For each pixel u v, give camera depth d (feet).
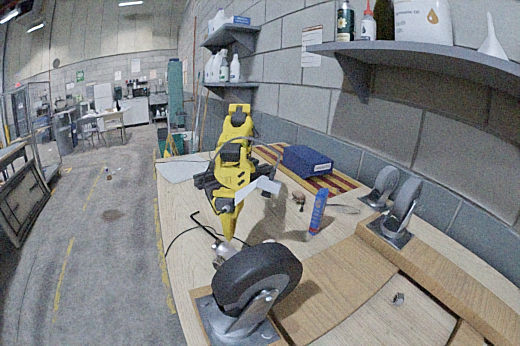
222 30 3.821
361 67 1.868
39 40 9.598
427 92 1.372
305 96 3.038
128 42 15.824
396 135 1.803
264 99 4.197
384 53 1.230
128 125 18.070
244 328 0.609
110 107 15.959
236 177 1.118
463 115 1.079
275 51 3.511
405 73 1.535
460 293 0.580
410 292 0.876
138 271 3.930
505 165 0.727
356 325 0.765
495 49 0.436
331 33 2.254
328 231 1.517
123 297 3.165
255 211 1.759
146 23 15.840
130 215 5.856
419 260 0.912
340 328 0.766
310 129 3.102
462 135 1.123
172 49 18.554
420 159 1.578
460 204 1.198
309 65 2.792
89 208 5.811
